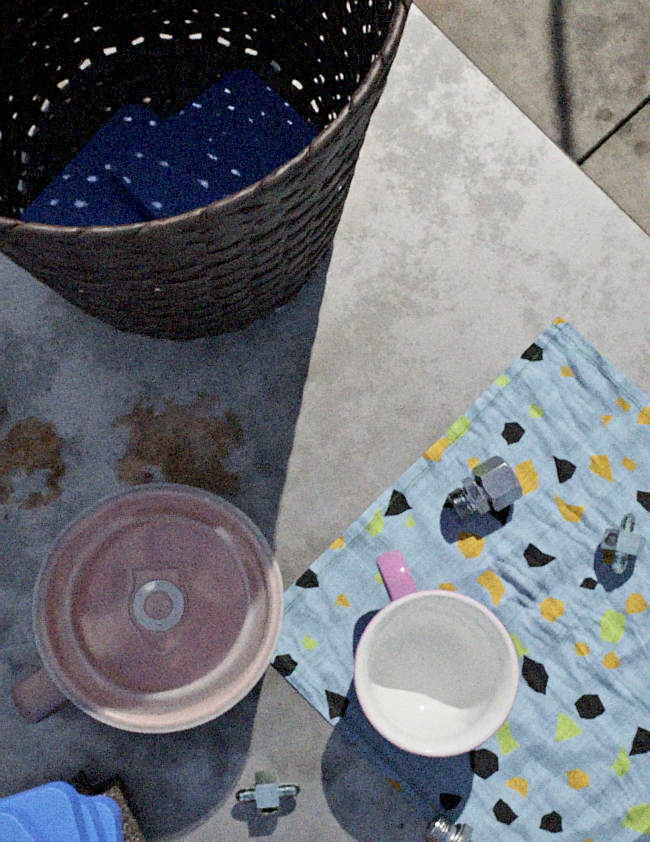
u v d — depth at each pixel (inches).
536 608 28.56
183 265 20.81
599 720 28.21
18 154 29.57
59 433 29.08
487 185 30.15
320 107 29.80
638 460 29.13
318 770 27.99
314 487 28.96
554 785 27.97
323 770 28.00
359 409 29.27
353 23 24.35
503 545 28.78
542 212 30.06
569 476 29.05
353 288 29.72
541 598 28.59
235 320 27.84
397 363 29.45
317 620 28.46
